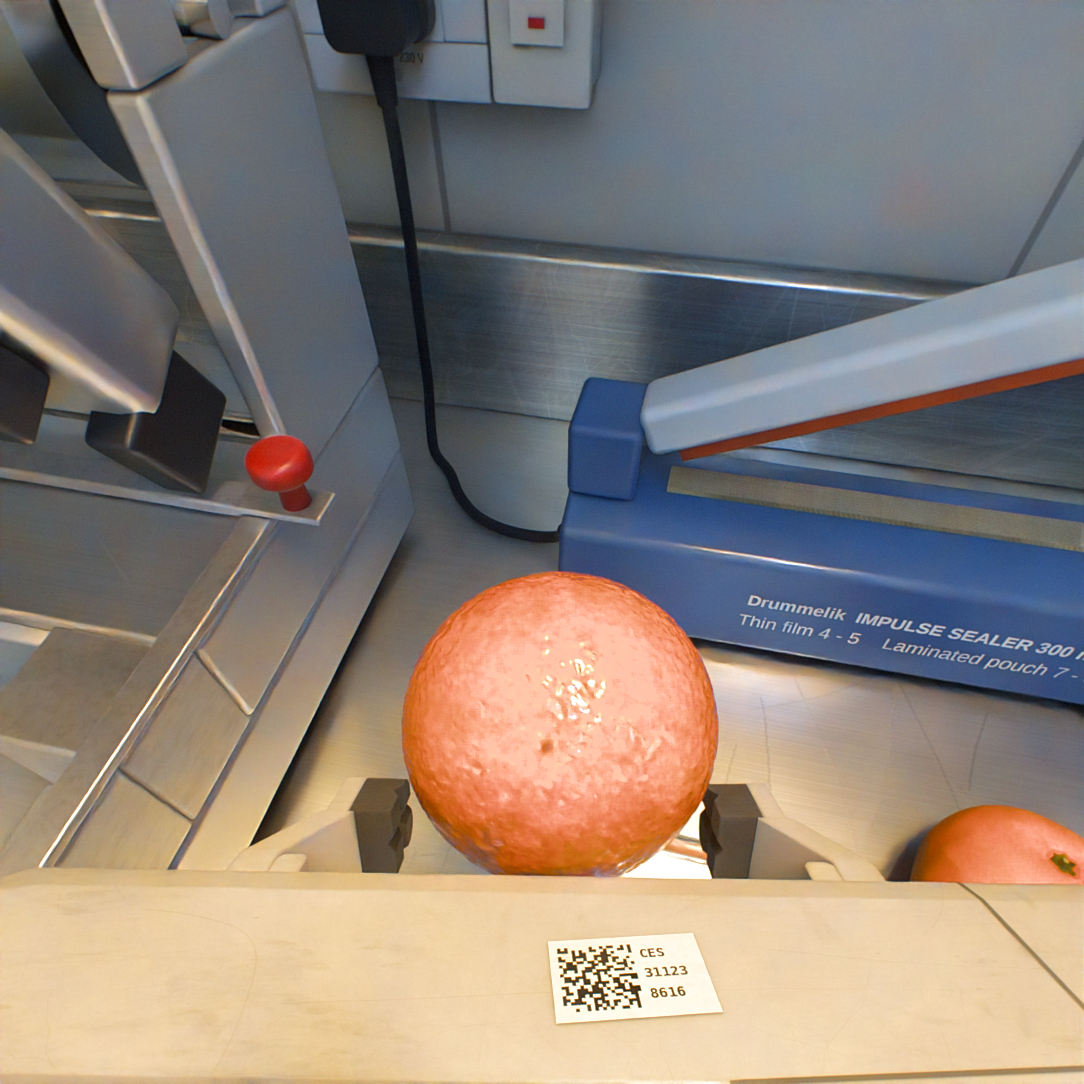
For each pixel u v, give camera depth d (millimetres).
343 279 248
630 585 301
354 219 365
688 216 328
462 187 340
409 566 359
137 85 150
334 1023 80
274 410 223
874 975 87
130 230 385
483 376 414
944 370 214
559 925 95
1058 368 212
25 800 226
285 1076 73
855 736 299
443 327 392
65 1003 82
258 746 251
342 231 242
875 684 315
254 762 250
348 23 247
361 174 345
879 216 310
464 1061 75
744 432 249
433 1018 80
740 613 299
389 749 297
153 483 238
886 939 93
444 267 362
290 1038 78
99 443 194
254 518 232
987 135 278
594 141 311
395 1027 79
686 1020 81
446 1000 83
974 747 296
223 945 91
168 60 156
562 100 273
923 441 385
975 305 207
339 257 243
